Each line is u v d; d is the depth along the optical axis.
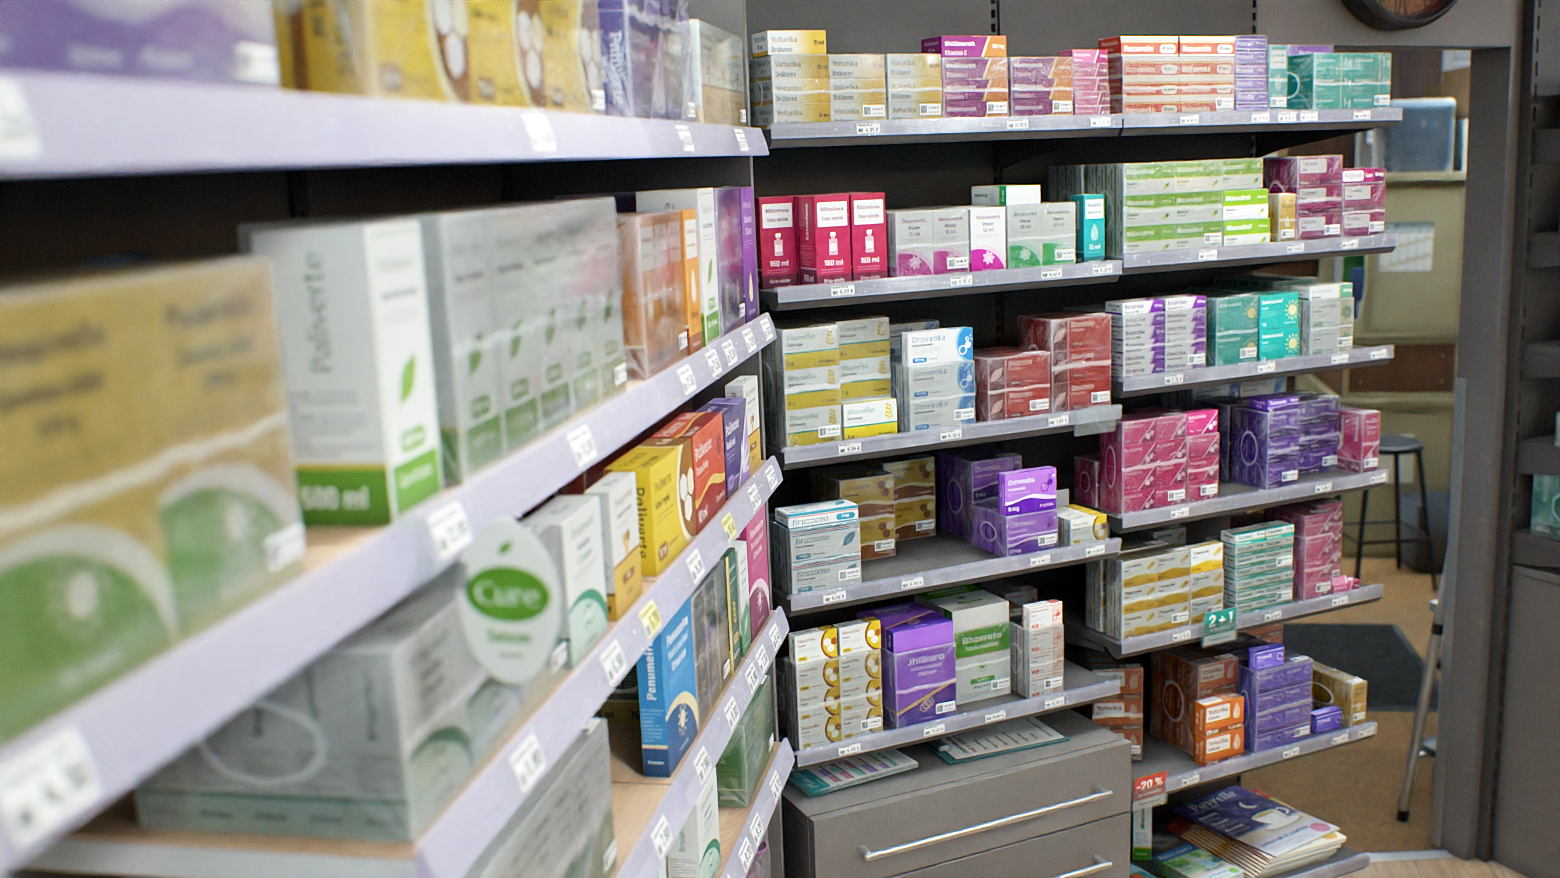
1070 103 2.302
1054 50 2.681
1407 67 6.860
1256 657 2.673
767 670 2.203
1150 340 2.447
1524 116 3.246
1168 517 2.504
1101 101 2.328
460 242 1.033
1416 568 6.032
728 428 1.891
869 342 2.271
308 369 0.913
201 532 0.717
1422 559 5.999
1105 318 2.400
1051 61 2.276
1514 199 3.297
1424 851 3.664
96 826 0.991
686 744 1.663
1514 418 3.372
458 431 1.032
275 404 0.788
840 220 2.167
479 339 1.068
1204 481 2.547
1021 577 2.845
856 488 2.395
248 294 0.761
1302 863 2.842
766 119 2.120
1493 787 3.562
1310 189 2.542
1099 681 2.537
